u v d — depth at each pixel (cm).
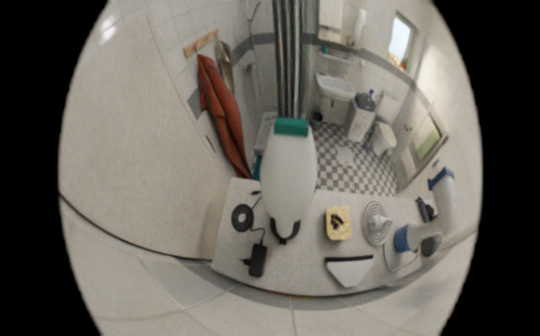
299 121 15.1
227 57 79.4
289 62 92.3
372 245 27.6
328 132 213.5
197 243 36.2
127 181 12.7
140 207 15.9
